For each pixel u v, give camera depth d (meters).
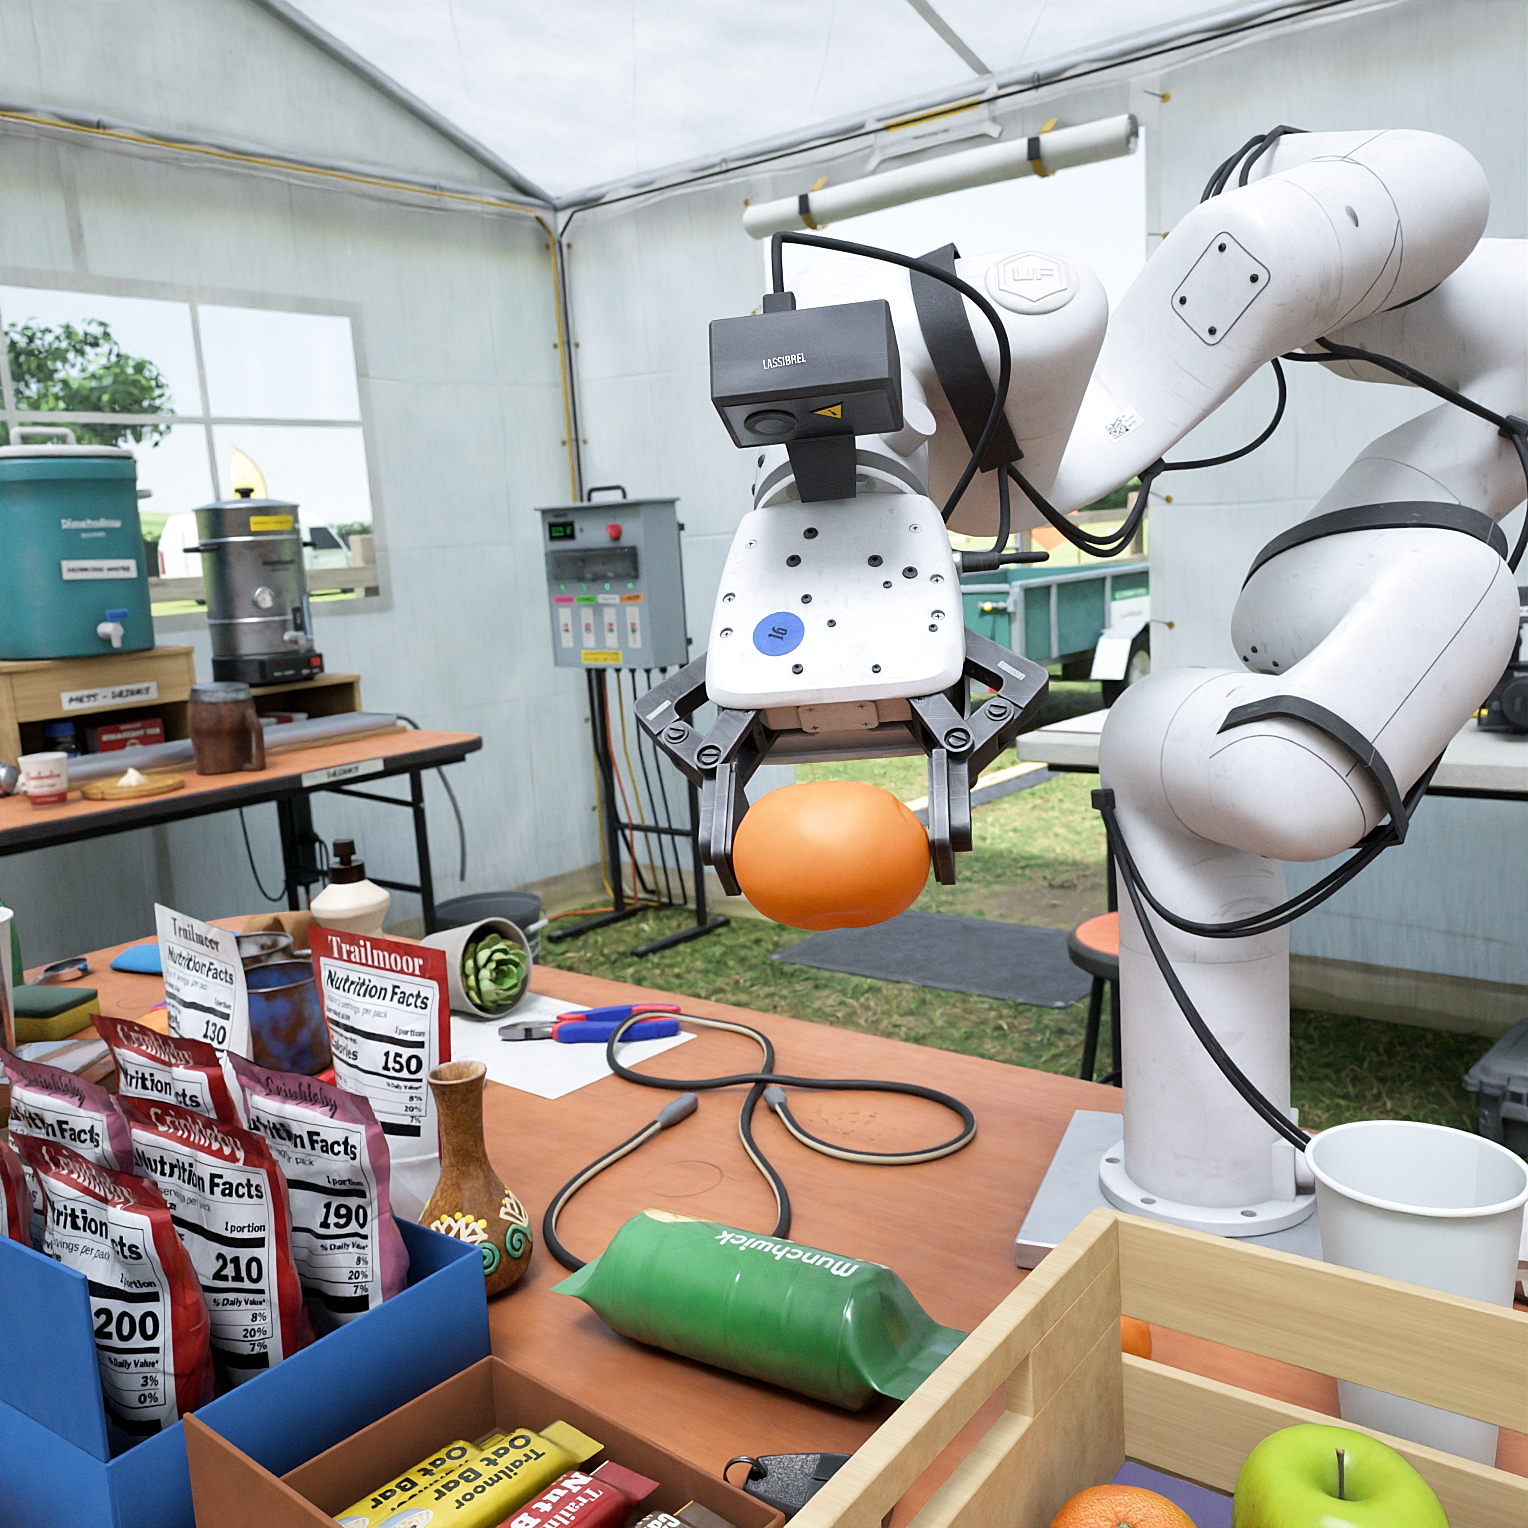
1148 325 0.741
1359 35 2.957
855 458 0.569
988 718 0.535
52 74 3.302
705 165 4.028
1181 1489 0.623
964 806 0.515
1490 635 0.740
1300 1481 0.524
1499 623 0.742
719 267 4.067
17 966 1.459
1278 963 0.817
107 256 3.377
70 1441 0.607
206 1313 0.652
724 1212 0.917
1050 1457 0.578
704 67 3.660
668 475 4.314
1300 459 3.163
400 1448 0.665
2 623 2.943
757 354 0.520
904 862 0.491
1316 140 0.780
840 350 0.515
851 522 0.580
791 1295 0.702
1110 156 3.247
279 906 3.808
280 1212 0.676
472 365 4.203
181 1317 0.639
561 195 4.446
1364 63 2.958
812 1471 0.646
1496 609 0.740
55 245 3.279
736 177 3.972
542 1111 1.097
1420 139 0.737
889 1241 0.868
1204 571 3.335
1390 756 0.729
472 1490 0.597
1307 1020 3.244
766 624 0.560
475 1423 0.696
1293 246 0.689
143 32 3.455
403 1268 0.738
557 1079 1.158
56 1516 0.626
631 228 4.241
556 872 4.571
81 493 2.922
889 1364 0.683
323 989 0.941
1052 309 0.621
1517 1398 0.542
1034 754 2.723
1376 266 0.716
